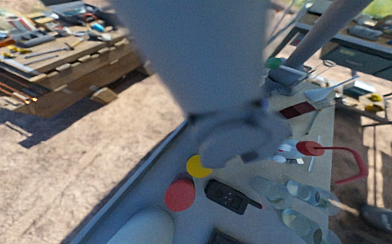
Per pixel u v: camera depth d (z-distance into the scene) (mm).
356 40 703
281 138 69
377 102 1278
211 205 229
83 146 938
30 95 727
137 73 1414
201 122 64
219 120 64
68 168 852
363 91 1231
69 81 781
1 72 796
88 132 998
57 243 665
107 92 1066
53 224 701
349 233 821
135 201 220
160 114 1157
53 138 946
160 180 242
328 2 762
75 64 755
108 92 1075
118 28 915
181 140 290
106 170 869
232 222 219
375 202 942
